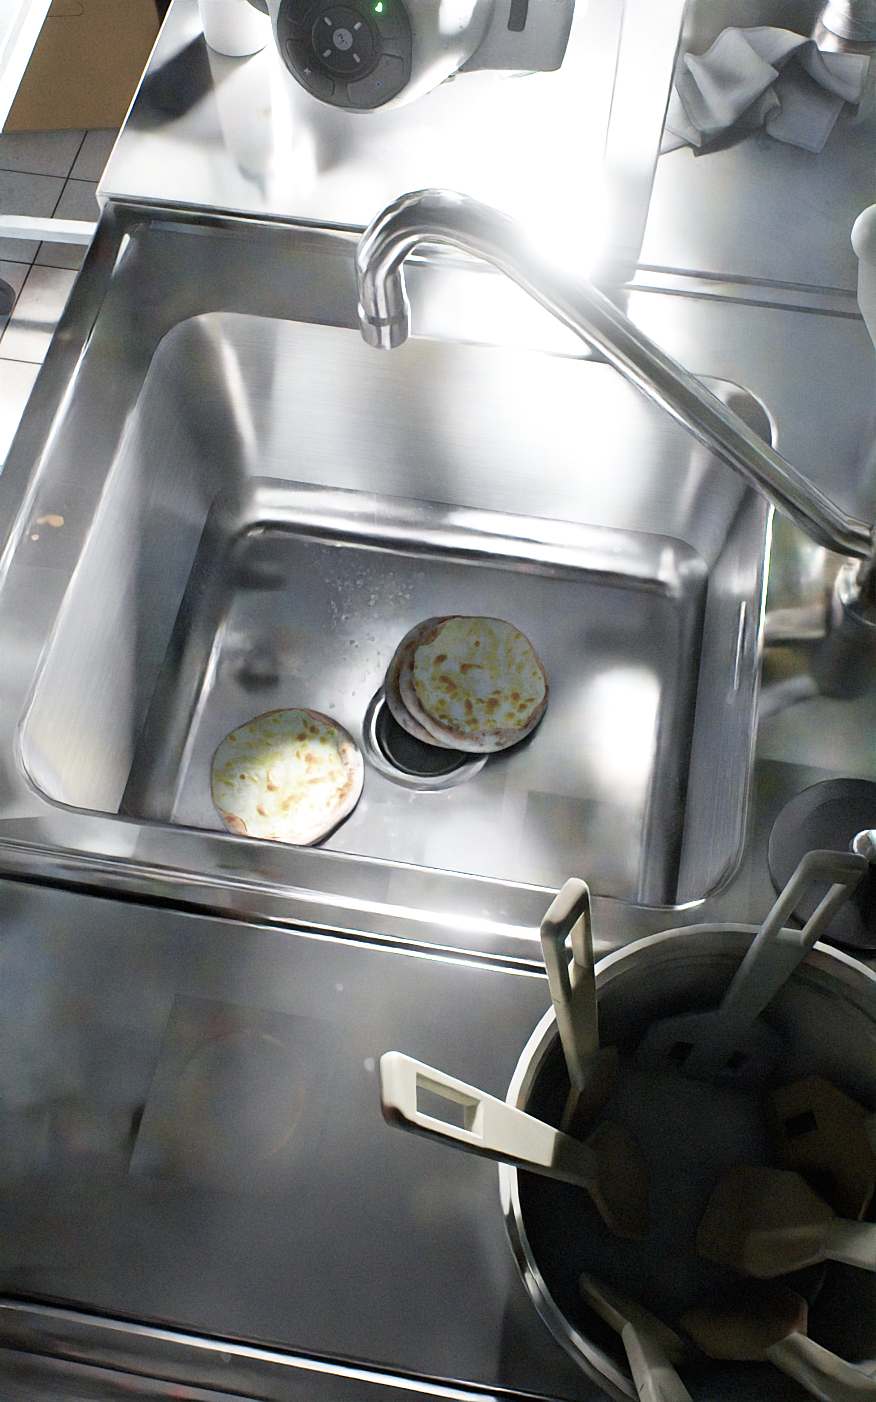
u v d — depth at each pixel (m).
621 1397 0.484
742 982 0.566
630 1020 0.670
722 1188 0.667
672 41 0.802
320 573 1.155
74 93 2.148
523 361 0.937
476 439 1.030
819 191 0.989
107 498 0.883
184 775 1.071
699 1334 0.606
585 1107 0.632
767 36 1.038
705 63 1.024
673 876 0.995
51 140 2.214
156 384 0.942
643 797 1.061
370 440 1.056
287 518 1.171
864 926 0.738
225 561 1.153
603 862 1.038
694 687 1.057
